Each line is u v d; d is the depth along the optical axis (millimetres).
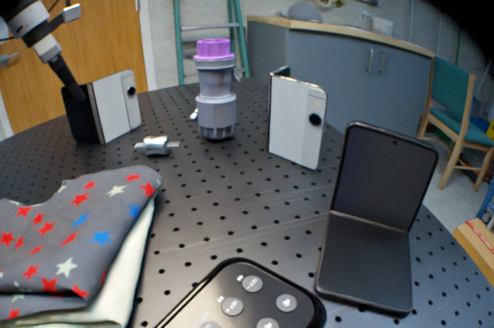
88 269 225
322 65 1229
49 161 459
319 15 1077
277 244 305
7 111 1318
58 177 417
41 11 251
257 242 307
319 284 259
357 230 302
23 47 1066
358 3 1338
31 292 236
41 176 426
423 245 299
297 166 400
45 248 265
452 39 1546
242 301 169
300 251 298
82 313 226
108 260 244
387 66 1270
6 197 398
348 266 271
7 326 230
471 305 241
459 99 1243
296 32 1070
